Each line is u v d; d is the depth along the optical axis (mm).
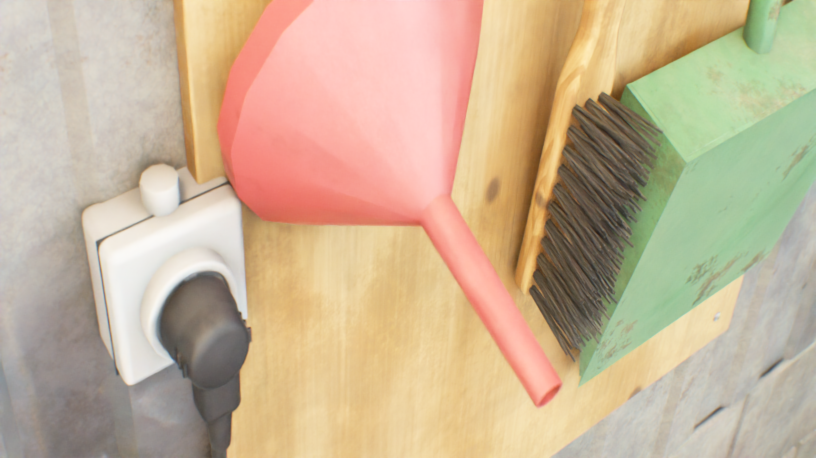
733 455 1244
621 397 923
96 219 479
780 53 704
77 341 528
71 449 562
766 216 822
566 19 618
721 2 717
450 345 706
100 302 501
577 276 646
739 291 1038
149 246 473
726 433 1192
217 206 491
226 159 477
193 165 497
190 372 470
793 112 696
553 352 803
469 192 638
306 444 656
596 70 599
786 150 742
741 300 1052
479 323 716
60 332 519
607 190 604
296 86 440
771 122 681
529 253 679
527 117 639
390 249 616
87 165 476
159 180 481
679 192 656
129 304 481
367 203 466
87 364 540
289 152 456
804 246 1090
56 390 535
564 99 603
